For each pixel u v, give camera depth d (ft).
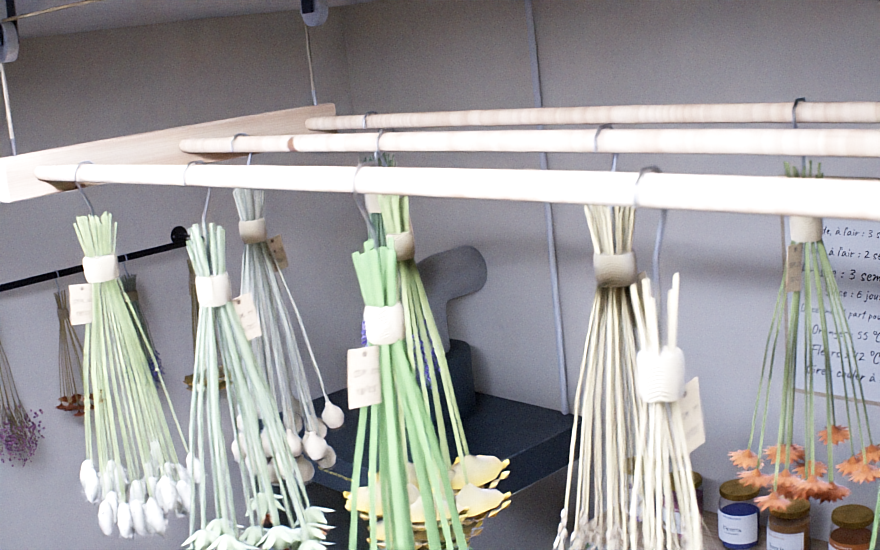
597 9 7.364
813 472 2.636
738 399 7.200
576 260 8.030
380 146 2.889
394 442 2.112
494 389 9.022
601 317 2.471
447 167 8.852
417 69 8.860
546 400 8.590
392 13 8.936
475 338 9.058
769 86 6.511
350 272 9.726
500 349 8.860
